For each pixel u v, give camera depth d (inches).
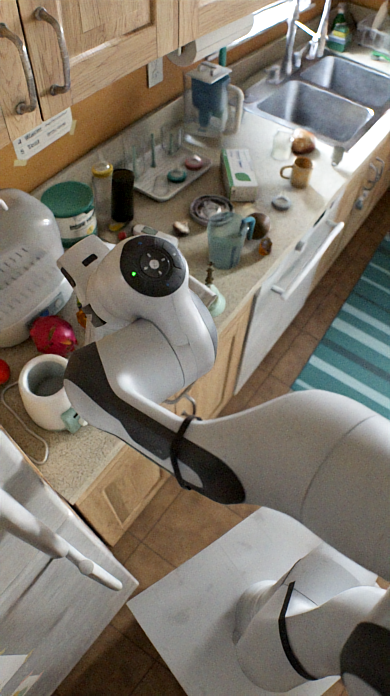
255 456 14.12
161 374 19.42
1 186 44.26
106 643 59.25
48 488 19.42
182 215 51.95
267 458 13.94
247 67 68.37
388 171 93.92
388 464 12.07
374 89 77.11
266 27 66.57
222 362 58.42
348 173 57.51
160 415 16.46
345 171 57.71
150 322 20.12
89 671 57.14
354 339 87.10
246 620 32.26
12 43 23.61
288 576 25.39
